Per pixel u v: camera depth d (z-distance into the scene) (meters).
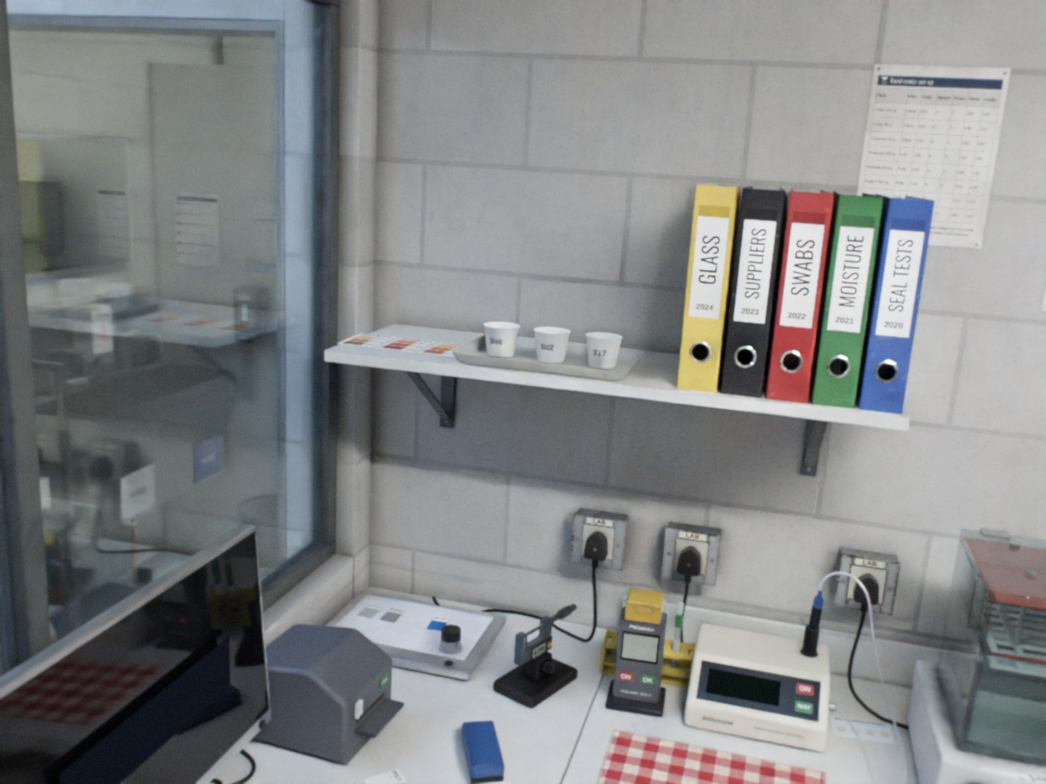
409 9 1.779
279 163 1.633
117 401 1.301
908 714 1.646
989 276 1.617
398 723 1.581
